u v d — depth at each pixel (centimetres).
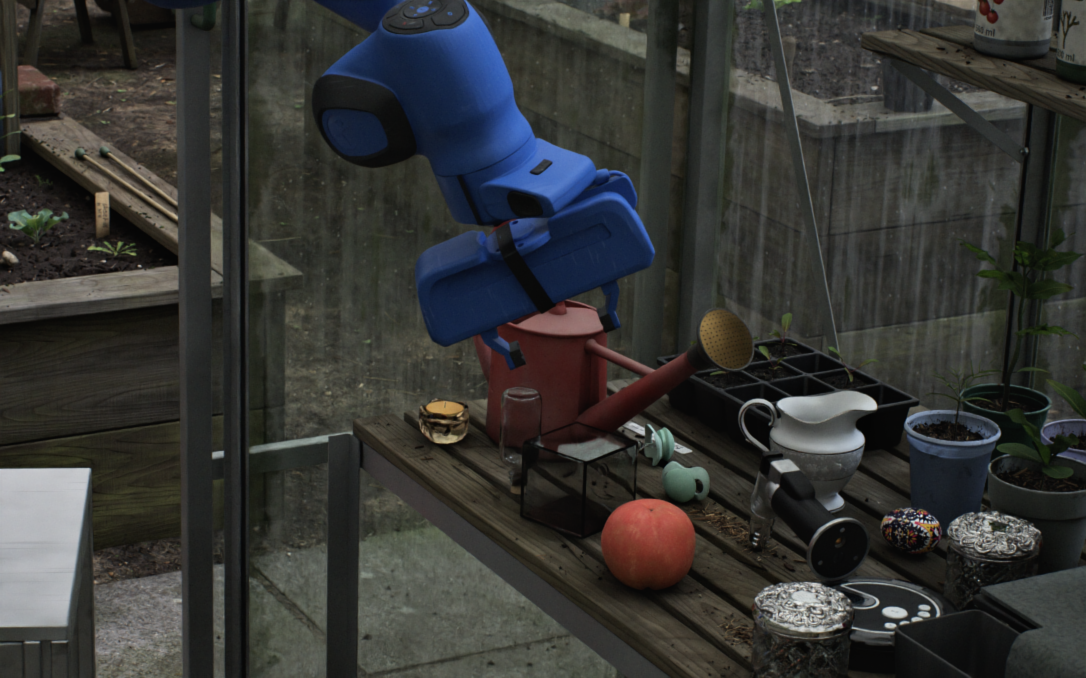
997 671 206.5
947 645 207.5
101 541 429.9
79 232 471.4
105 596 413.5
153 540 434.5
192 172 283.4
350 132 207.8
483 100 202.4
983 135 252.6
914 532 232.1
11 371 413.1
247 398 290.1
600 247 211.1
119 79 773.3
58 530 248.4
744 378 265.6
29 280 441.8
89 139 513.9
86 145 509.1
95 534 429.0
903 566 232.0
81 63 792.9
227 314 288.0
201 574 299.0
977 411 248.4
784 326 275.5
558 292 212.3
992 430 240.3
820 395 246.5
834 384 265.6
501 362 255.1
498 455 255.5
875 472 254.6
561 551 232.6
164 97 752.0
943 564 232.7
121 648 395.1
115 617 405.9
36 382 415.8
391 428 261.8
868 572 230.4
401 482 255.7
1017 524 220.1
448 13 201.5
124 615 406.7
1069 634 201.7
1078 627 203.0
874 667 210.2
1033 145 255.2
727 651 214.9
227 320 288.3
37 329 413.2
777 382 264.4
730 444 260.7
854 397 244.5
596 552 233.2
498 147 204.3
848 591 218.8
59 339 415.5
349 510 267.3
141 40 830.8
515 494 246.3
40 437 419.0
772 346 276.8
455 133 203.3
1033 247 253.5
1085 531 226.4
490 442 258.9
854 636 210.3
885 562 234.1
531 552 232.2
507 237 211.0
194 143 282.5
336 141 209.8
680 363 239.7
